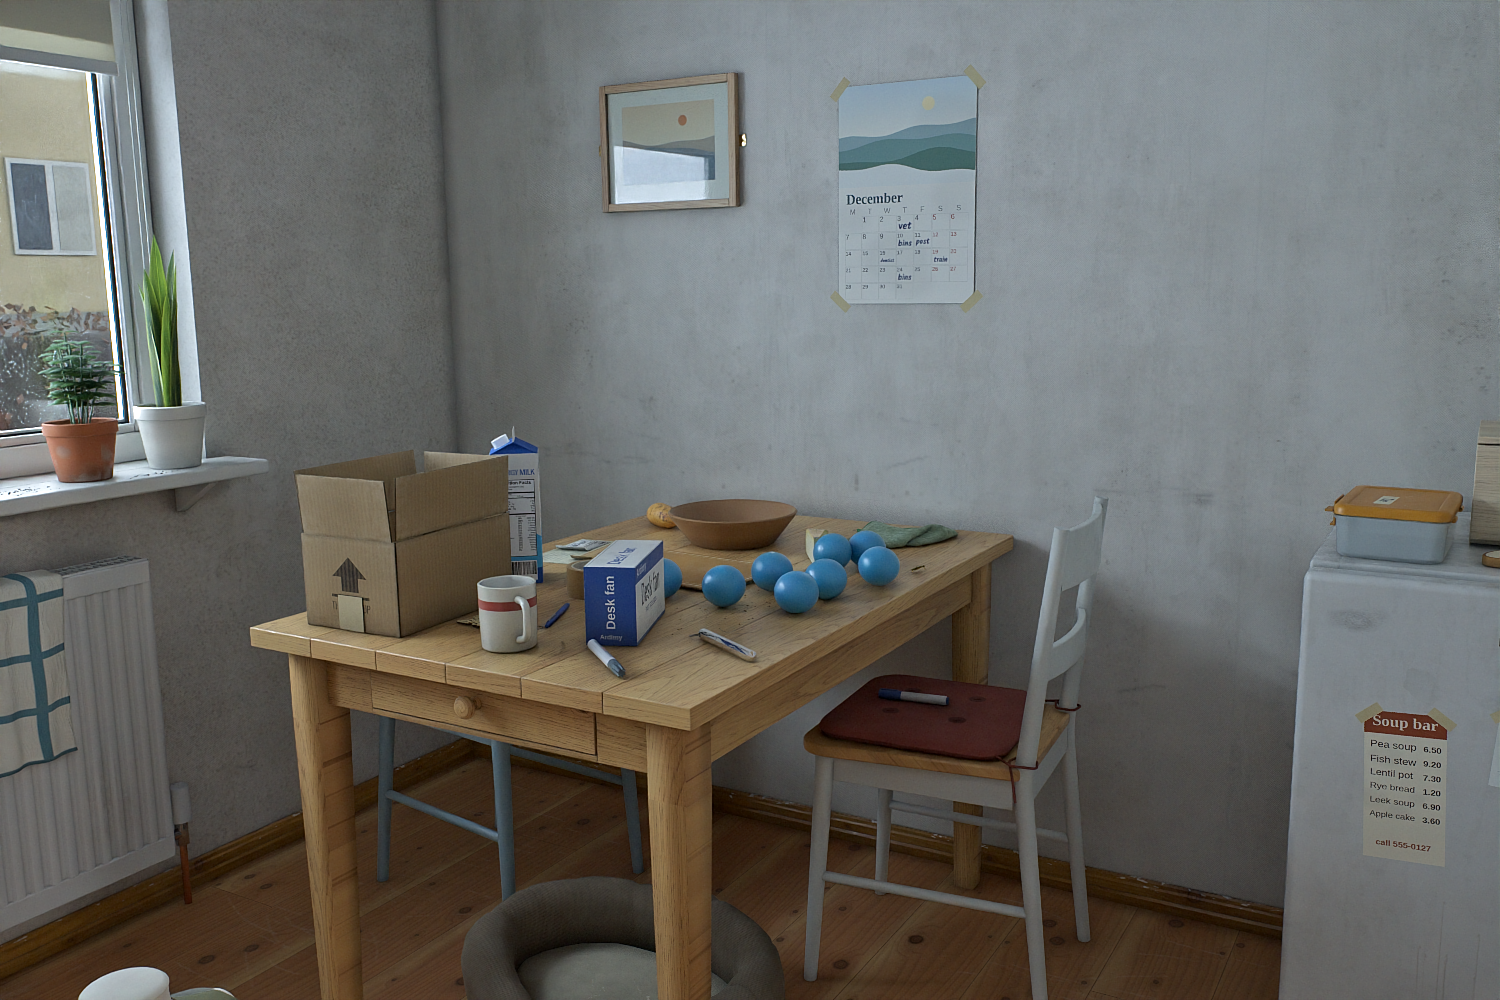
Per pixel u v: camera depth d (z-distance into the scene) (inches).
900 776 86.68
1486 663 65.81
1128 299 95.13
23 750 89.51
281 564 112.75
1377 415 87.94
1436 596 66.50
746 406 113.05
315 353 114.28
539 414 124.94
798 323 109.22
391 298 121.60
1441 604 66.44
